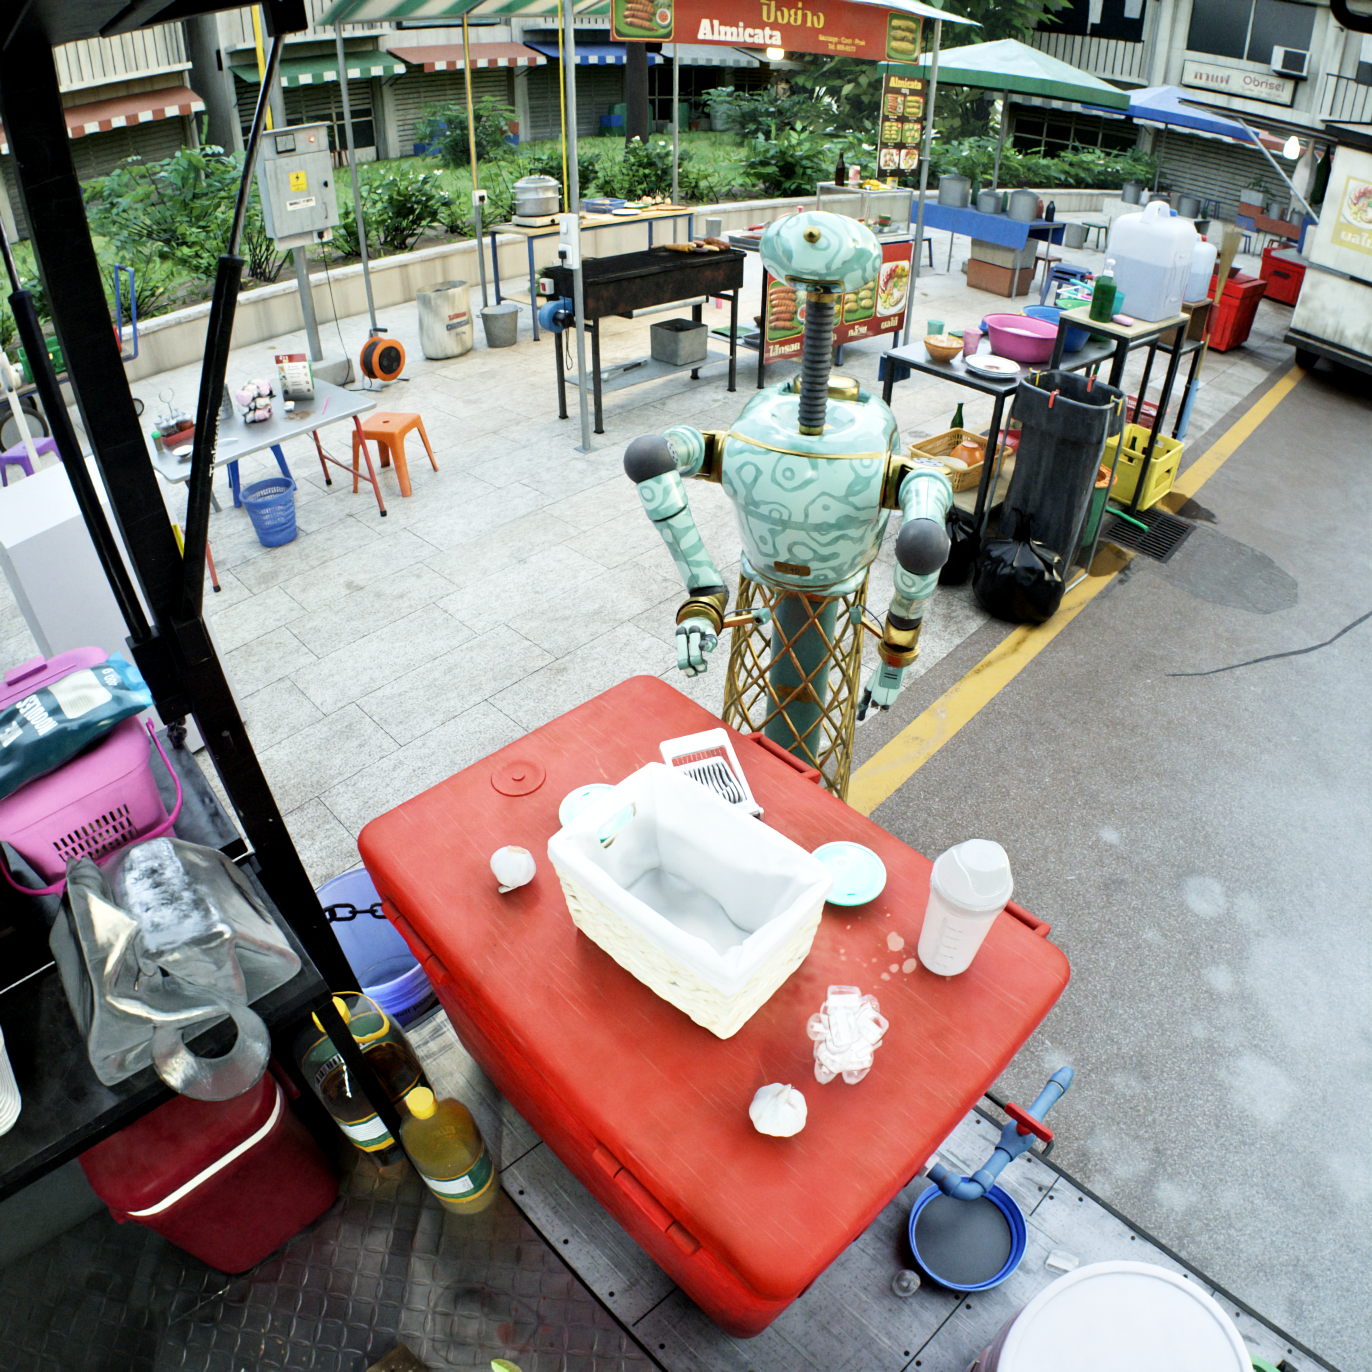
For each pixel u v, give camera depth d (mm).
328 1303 1038
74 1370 898
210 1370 937
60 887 843
